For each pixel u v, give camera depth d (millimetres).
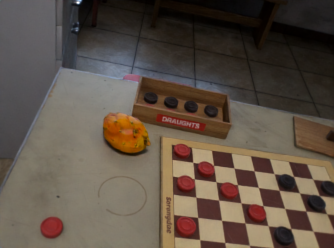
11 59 1229
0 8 1110
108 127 643
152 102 777
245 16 2757
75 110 724
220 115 799
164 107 781
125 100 780
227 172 665
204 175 642
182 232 540
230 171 669
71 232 526
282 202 637
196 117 717
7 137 1458
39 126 671
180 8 2733
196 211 585
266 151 747
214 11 2735
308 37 3130
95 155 646
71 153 638
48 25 1160
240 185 647
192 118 719
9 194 552
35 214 536
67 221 538
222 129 731
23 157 610
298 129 810
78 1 1424
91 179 604
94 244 519
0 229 508
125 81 832
